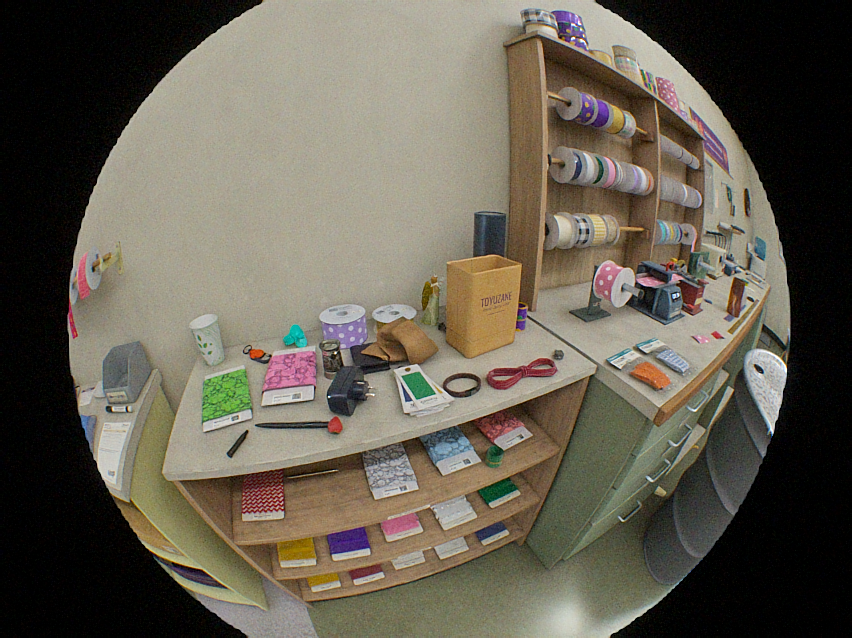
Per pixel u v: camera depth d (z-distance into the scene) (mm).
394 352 672
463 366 669
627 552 895
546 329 820
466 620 760
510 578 917
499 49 669
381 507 638
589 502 718
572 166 759
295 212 694
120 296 554
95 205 387
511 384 599
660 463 793
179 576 557
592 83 795
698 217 1202
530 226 827
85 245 410
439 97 693
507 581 906
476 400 570
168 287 622
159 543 430
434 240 862
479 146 791
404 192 775
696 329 780
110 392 478
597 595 745
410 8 532
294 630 634
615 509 767
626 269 727
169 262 601
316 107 601
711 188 1361
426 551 959
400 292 888
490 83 715
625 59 672
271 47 471
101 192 387
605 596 724
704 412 1330
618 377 606
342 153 676
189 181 549
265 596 758
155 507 422
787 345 1582
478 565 988
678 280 919
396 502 652
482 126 768
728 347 666
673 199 1024
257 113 551
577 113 701
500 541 981
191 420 487
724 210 1566
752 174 1854
